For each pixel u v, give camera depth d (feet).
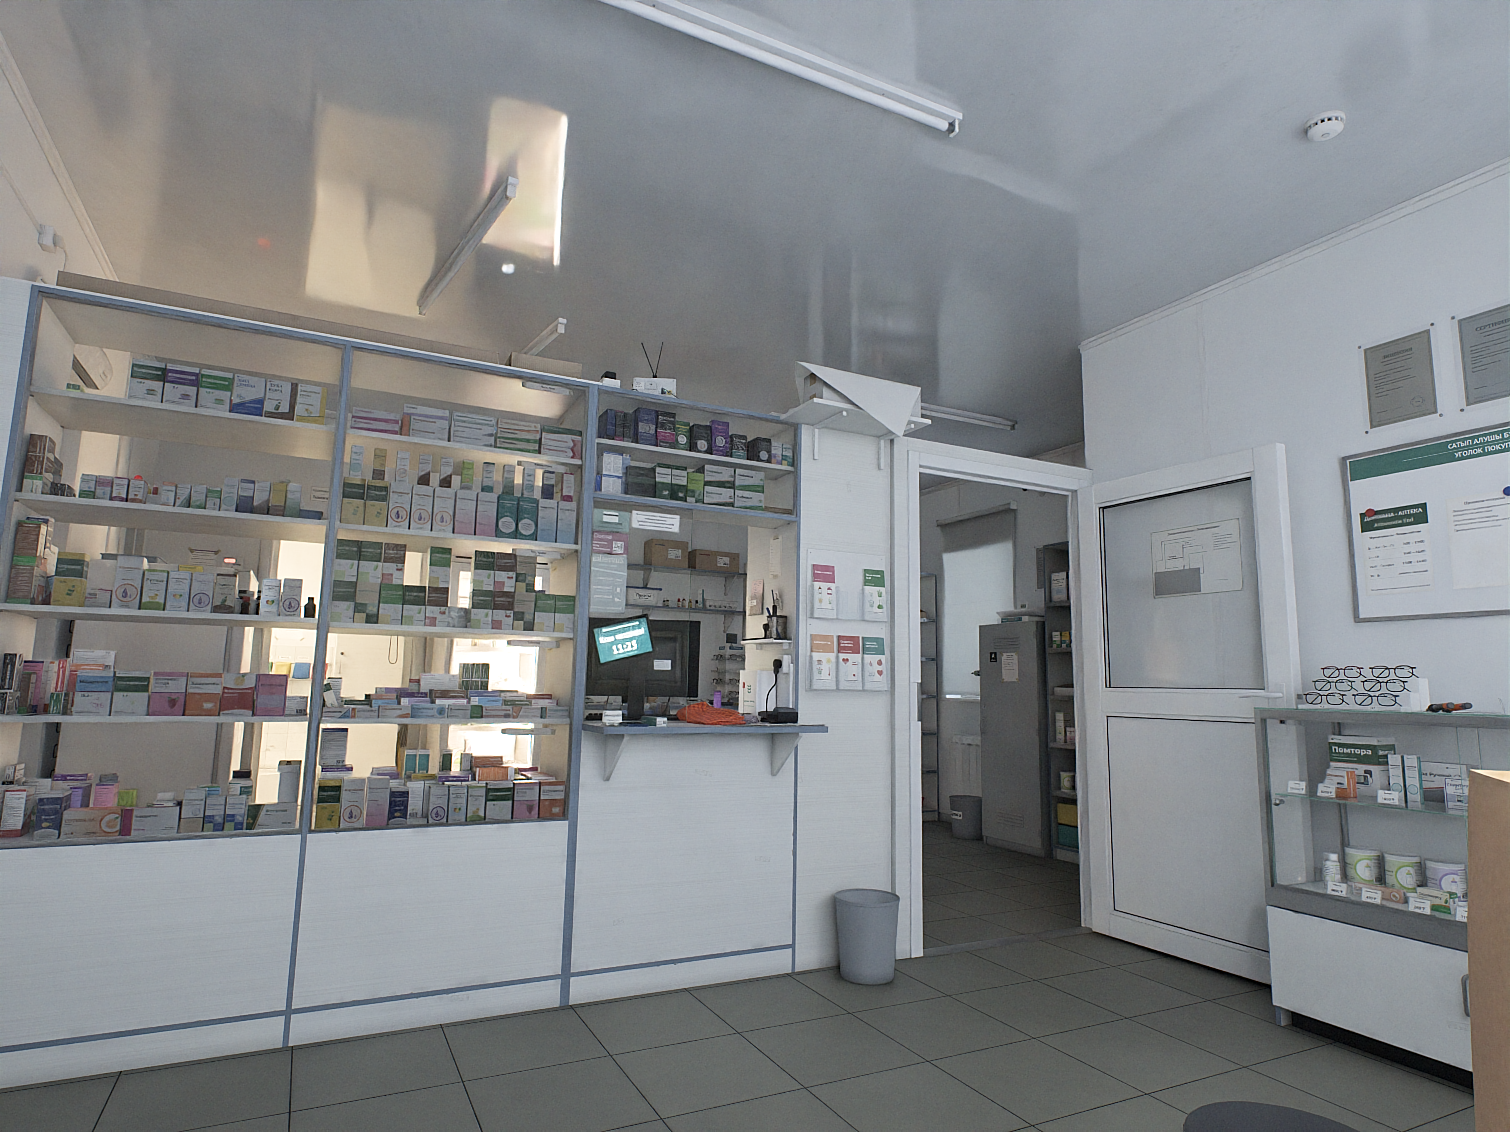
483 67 8.084
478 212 10.585
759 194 10.080
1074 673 13.268
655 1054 8.102
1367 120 8.582
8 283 7.853
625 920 9.684
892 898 10.708
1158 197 9.982
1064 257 11.399
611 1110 7.021
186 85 8.410
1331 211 10.199
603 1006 9.282
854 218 10.554
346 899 8.481
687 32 7.331
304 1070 7.629
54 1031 7.385
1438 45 7.581
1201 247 11.077
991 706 19.707
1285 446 11.042
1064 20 7.382
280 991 8.147
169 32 7.721
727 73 8.100
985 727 19.825
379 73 8.191
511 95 8.462
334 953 8.381
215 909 7.995
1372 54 7.702
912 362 15.158
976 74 8.049
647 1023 8.839
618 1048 8.219
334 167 9.712
